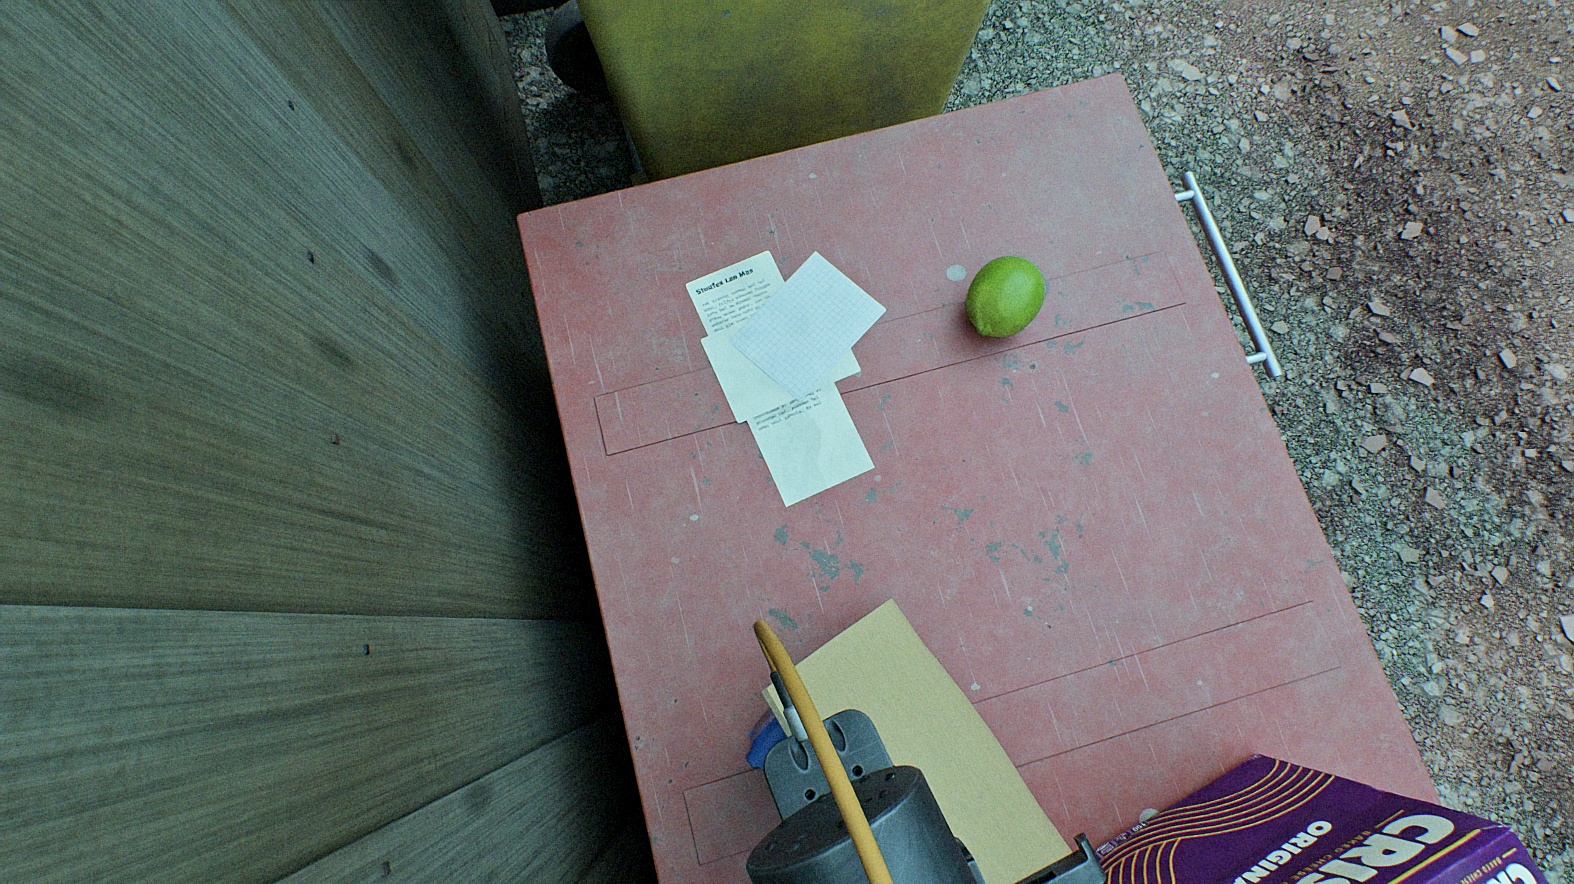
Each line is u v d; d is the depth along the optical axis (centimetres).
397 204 63.0
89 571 25.8
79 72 30.8
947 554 63.1
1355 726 60.4
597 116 143.5
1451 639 123.0
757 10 78.2
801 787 31.7
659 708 59.9
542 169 140.5
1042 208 70.8
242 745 30.3
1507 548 126.7
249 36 46.8
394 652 43.6
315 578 38.6
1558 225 141.2
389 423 52.0
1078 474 64.9
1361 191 142.3
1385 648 122.5
